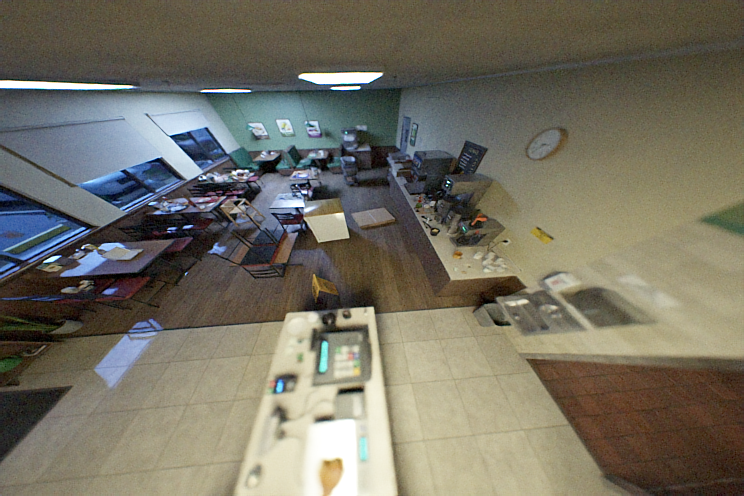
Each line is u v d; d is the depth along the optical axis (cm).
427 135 377.8
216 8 35.6
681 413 159.5
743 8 41.7
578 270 133.7
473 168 240.4
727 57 73.8
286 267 304.1
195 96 472.0
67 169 248.1
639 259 103.4
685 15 45.0
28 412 167.7
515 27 50.6
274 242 234.6
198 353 204.4
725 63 74.3
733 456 140.5
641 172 99.3
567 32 56.2
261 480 90.4
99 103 289.1
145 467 141.8
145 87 272.7
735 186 75.0
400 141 594.6
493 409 163.8
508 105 177.8
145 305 253.2
